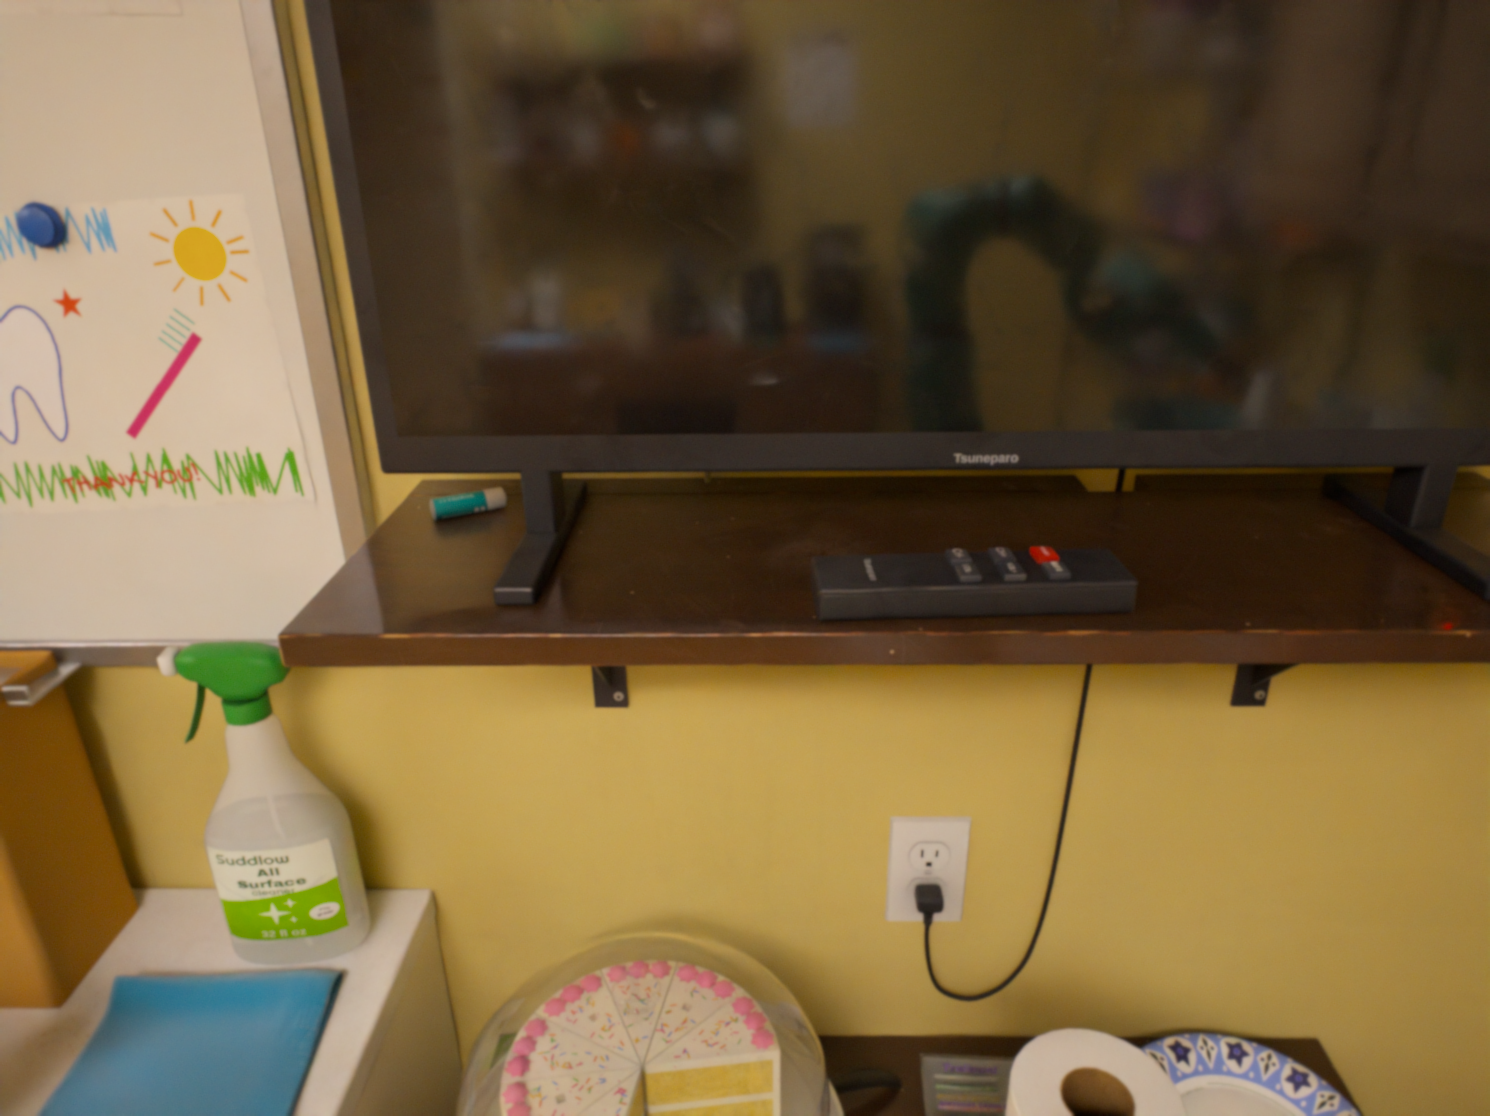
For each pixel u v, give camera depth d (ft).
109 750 2.849
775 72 1.713
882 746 2.796
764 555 2.041
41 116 2.144
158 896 2.997
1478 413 1.924
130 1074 2.396
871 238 1.817
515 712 2.774
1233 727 2.750
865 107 1.732
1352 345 1.877
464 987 3.185
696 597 1.868
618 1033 2.476
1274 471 2.458
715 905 3.033
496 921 3.074
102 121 2.145
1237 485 2.378
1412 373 1.896
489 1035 3.266
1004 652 1.742
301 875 2.620
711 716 2.767
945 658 1.749
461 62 1.715
